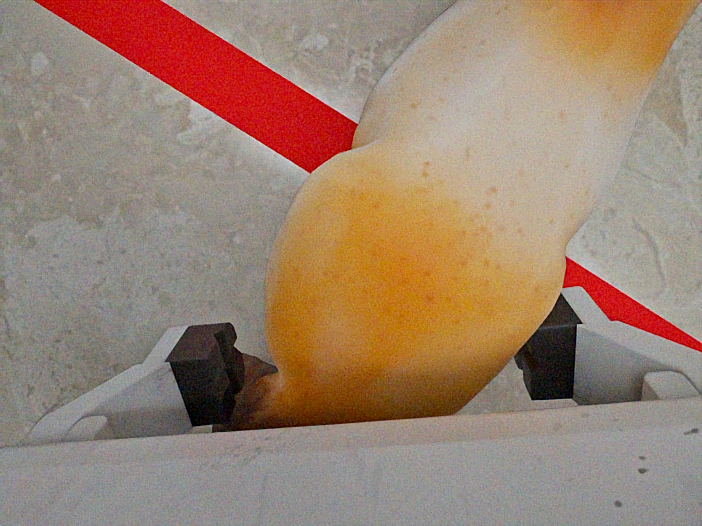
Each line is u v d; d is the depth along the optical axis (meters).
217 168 0.200
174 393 0.102
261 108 0.197
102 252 0.205
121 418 0.093
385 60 0.193
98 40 0.196
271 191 0.200
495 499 0.050
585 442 0.055
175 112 0.198
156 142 0.200
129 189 0.202
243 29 0.194
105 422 0.083
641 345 0.082
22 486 0.061
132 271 0.206
